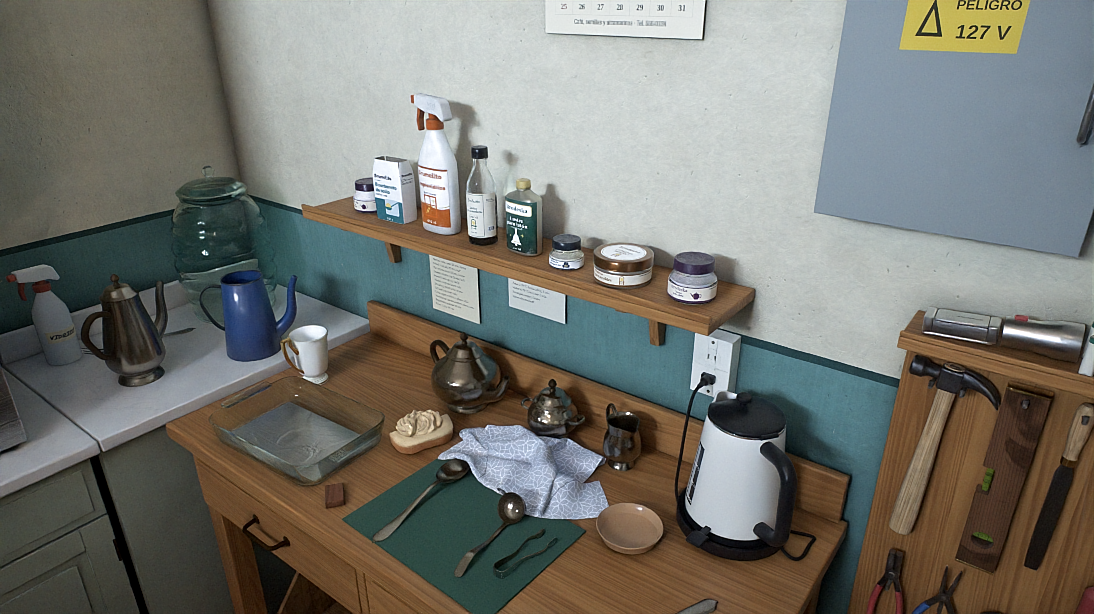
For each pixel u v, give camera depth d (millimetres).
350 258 1862
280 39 1734
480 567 1111
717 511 1117
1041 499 1001
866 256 1054
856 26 876
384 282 1806
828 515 1205
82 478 1411
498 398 1452
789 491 1017
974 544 1047
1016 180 828
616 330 1393
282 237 2032
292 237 1999
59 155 1691
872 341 1090
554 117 1314
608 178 1286
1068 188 801
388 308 1793
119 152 1792
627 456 1309
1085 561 994
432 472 1328
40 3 1591
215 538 1696
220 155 1999
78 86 1687
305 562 1308
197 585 1689
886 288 1051
